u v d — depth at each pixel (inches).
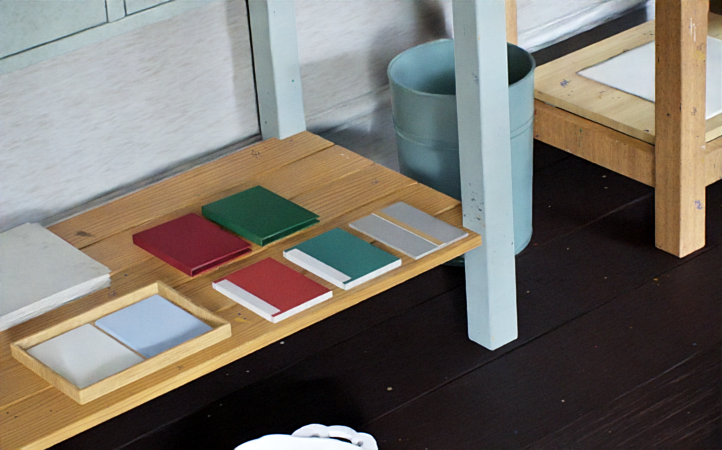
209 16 130.85
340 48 139.06
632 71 141.32
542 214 138.54
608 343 122.90
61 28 95.34
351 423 116.93
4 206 125.37
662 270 130.47
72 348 110.22
